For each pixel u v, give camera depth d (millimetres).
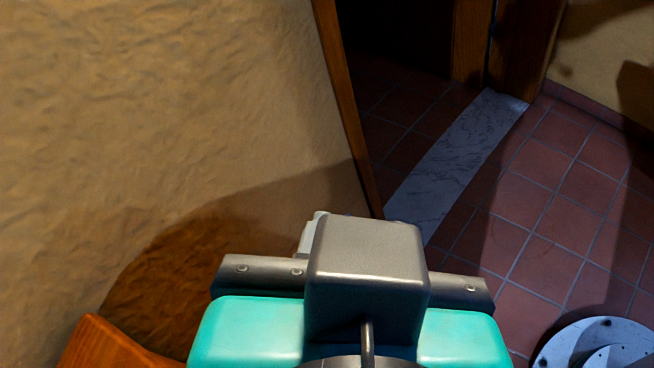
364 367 78
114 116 148
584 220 1269
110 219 186
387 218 1090
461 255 1129
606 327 1153
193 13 157
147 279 252
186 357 349
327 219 91
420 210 1123
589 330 1136
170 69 171
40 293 144
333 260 81
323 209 515
